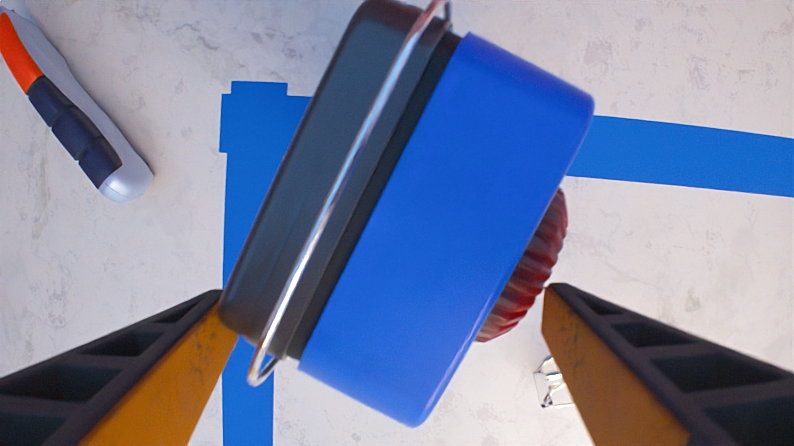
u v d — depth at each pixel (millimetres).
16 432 56
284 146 313
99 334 343
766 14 274
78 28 319
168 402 74
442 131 84
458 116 84
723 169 288
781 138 281
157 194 326
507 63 84
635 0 282
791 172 283
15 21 289
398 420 94
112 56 318
